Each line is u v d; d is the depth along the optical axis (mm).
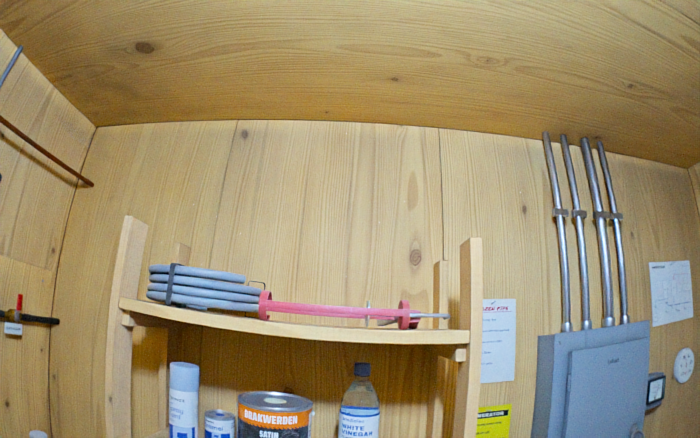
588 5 458
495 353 747
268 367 742
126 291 544
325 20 603
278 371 739
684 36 420
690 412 619
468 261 558
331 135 944
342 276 817
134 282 573
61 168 813
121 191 890
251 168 911
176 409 533
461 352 515
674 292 773
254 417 510
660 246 832
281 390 724
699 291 770
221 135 947
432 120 922
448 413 703
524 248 839
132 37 604
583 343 660
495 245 842
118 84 763
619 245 784
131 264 565
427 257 833
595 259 825
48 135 734
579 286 800
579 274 812
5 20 424
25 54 560
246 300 601
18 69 553
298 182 897
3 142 551
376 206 876
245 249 837
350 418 574
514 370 734
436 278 780
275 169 910
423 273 820
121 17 540
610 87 658
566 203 882
